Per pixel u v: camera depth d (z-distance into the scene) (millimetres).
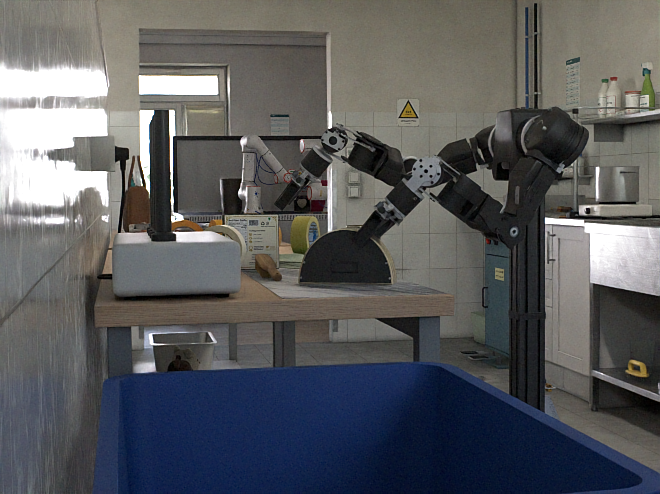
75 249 1442
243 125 11622
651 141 5634
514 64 7538
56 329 1007
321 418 1715
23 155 703
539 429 1309
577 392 5391
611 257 4768
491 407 1479
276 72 11663
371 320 7429
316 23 7250
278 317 1804
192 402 1676
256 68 11619
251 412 1694
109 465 1113
